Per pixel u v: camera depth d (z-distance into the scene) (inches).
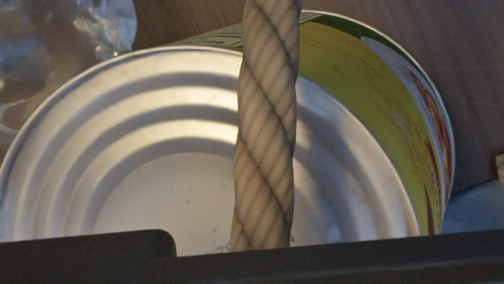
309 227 6.90
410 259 3.86
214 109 6.88
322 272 3.83
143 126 7.03
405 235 6.76
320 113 6.73
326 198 6.84
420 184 7.33
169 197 7.08
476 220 10.63
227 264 3.99
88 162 7.16
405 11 10.42
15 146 7.17
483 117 10.48
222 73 6.82
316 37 8.45
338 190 6.79
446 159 9.51
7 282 4.03
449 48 10.41
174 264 4.04
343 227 6.85
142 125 7.03
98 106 7.07
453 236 4.04
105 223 7.22
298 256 3.99
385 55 9.39
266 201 5.64
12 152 7.19
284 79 5.82
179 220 7.10
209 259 4.05
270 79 5.79
